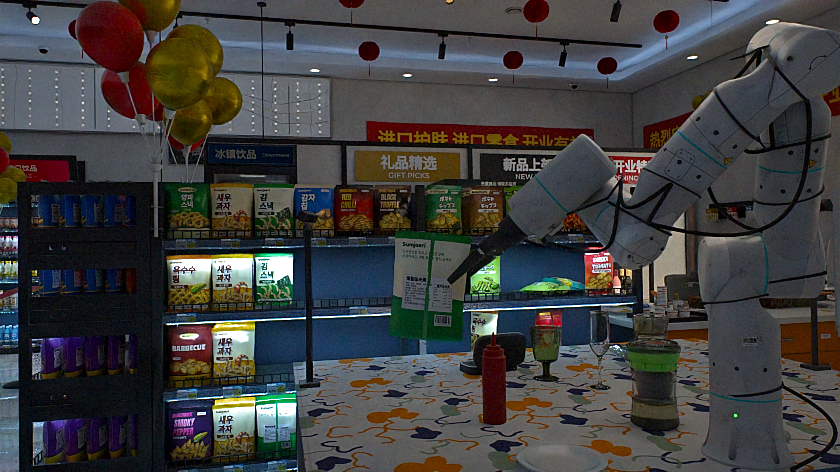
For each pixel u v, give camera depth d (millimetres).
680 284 4504
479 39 7532
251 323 2474
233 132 8100
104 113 7721
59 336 2112
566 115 9304
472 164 5126
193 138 2813
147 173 7842
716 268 1122
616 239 1059
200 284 2268
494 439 1273
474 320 2772
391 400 1597
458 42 7634
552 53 8144
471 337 2780
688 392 1634
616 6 6020
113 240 2159
